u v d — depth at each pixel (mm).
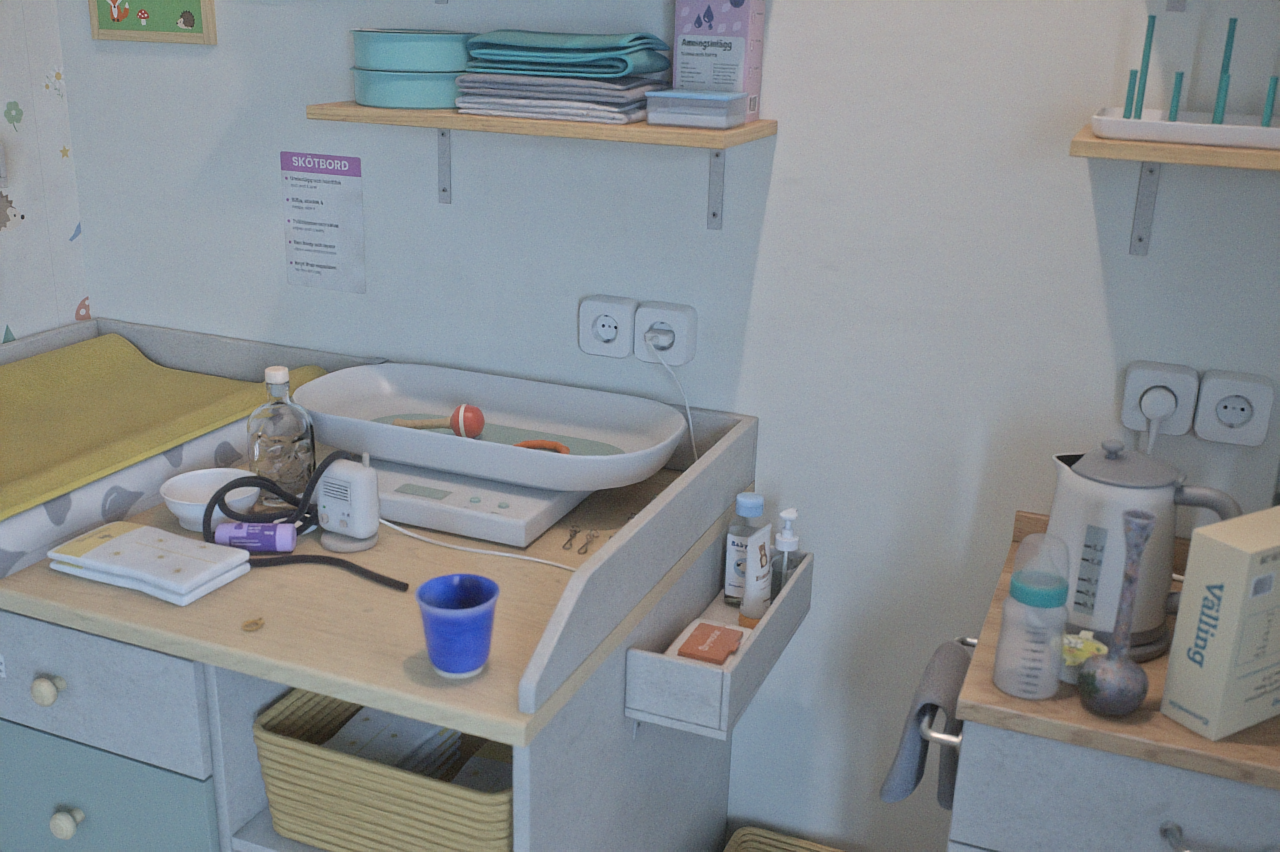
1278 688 1267
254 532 1520
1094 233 1552
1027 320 1613
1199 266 1518
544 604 1429
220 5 1938
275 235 2022
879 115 1610
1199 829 1254
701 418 1804
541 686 1215
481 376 1895
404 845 1372
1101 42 1488
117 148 2094
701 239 1750
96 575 1445
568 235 1825
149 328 2153
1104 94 1503
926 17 1555
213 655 1323
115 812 1481
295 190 1981
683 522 1543
